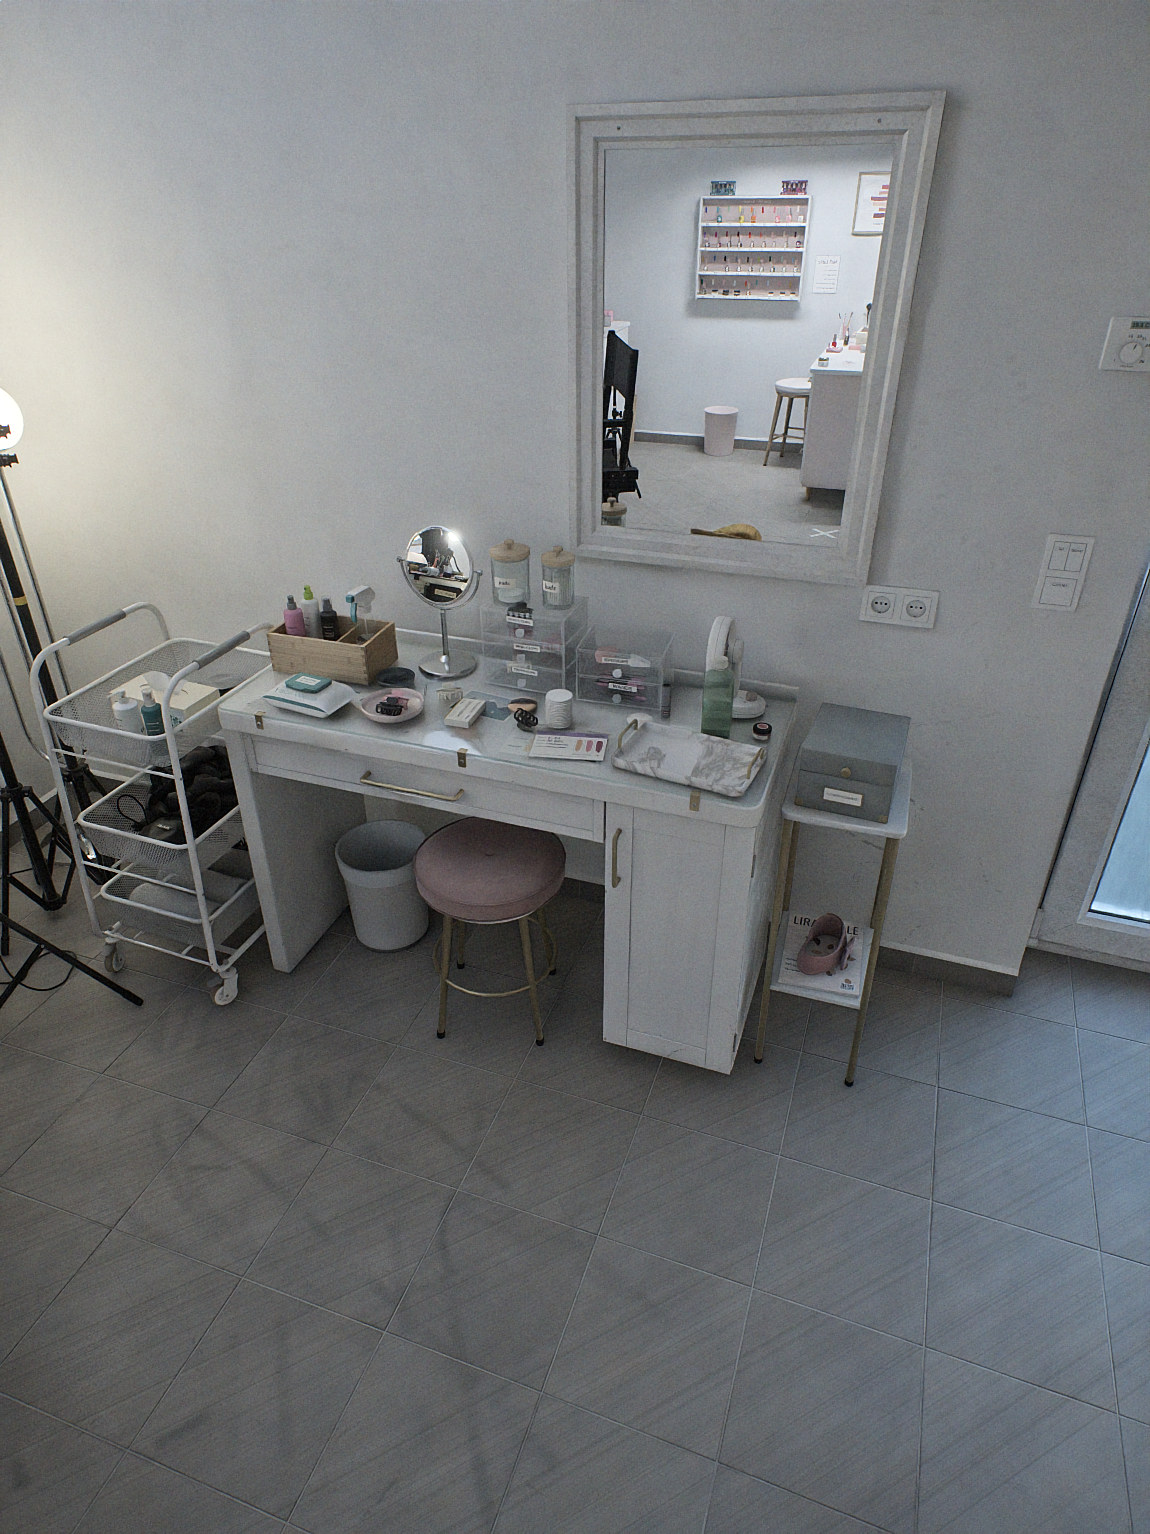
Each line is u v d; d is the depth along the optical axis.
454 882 2.134
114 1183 2.054
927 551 2.034
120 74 2.133
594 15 1.787
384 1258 1.905
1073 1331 1.784
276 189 2.135
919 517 2.007
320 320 2.244
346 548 2.520
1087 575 1.954
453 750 1.999
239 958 2.624
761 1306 1.821
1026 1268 1.882
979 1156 2.088
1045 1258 1.899
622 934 2.100
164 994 2.515
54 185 2.311
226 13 2.000
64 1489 1.593
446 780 2.066
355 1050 2.348
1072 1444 1.633
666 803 1.878
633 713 2.140
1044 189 1.687
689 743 2.001
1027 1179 2.042
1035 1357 1.746
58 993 2.524
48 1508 1.572
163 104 2.132
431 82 1.930
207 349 2.380
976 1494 1.573
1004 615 2.044
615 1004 2.210
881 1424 1.656
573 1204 1.997
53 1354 1.767
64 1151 2.122
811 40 1.698
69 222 2.343
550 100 1.874
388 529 2.450
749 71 1.748
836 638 2.190
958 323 1.821
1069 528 1.924
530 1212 1.984
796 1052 2.330
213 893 2.526
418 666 2.318
